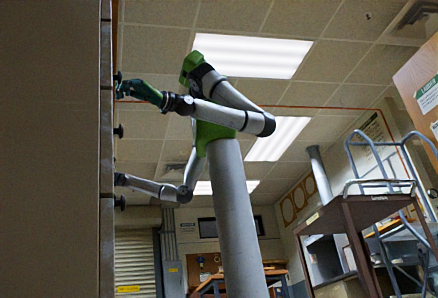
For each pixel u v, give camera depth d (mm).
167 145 5003
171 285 6264
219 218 1480
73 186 467
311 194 6099
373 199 1838
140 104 4164
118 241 6517
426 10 3537
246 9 3170
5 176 457
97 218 453
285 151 5480
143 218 6504
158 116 4400
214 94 1500
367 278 1637
